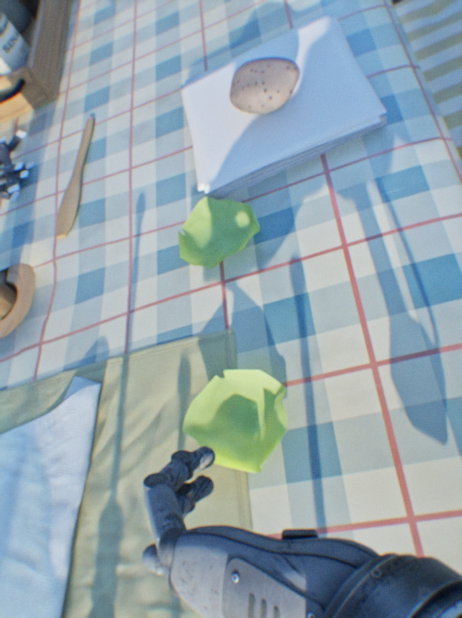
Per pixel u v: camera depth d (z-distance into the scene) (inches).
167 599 12.07
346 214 15.12
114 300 17.27
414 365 12.30
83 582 13.06
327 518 11.54
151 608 12.12
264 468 12.65
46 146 23.38
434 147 15.16
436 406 11.68
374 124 16.00
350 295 13.85
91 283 18.08
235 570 7.17
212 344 14.90
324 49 18.14
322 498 11.78
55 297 18.46
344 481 11.75
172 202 18.42
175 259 17.07
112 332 16.64
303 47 18.63
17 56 23.98
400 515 10.97
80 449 14.42
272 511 12.10
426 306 12.86
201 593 7.52
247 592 6.98
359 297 13.71
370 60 17.74
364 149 15.97
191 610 11.76
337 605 5.98
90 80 24.61
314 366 13.35
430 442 11.38
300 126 16.80
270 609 6.78
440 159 14.88
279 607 6.70
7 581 13.79
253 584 6.97
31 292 19.13
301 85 17.72
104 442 14.77
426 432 11.51
